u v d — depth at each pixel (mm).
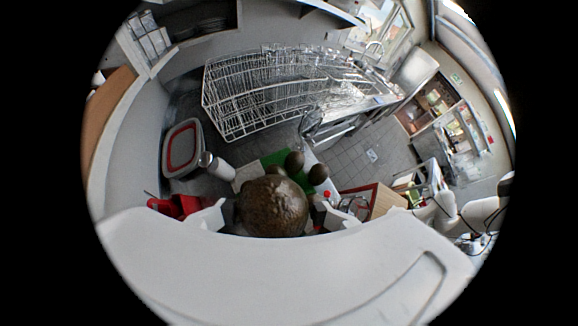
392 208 473
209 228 51
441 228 141
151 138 232
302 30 528
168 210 189
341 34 635
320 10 383
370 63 1161
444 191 194
